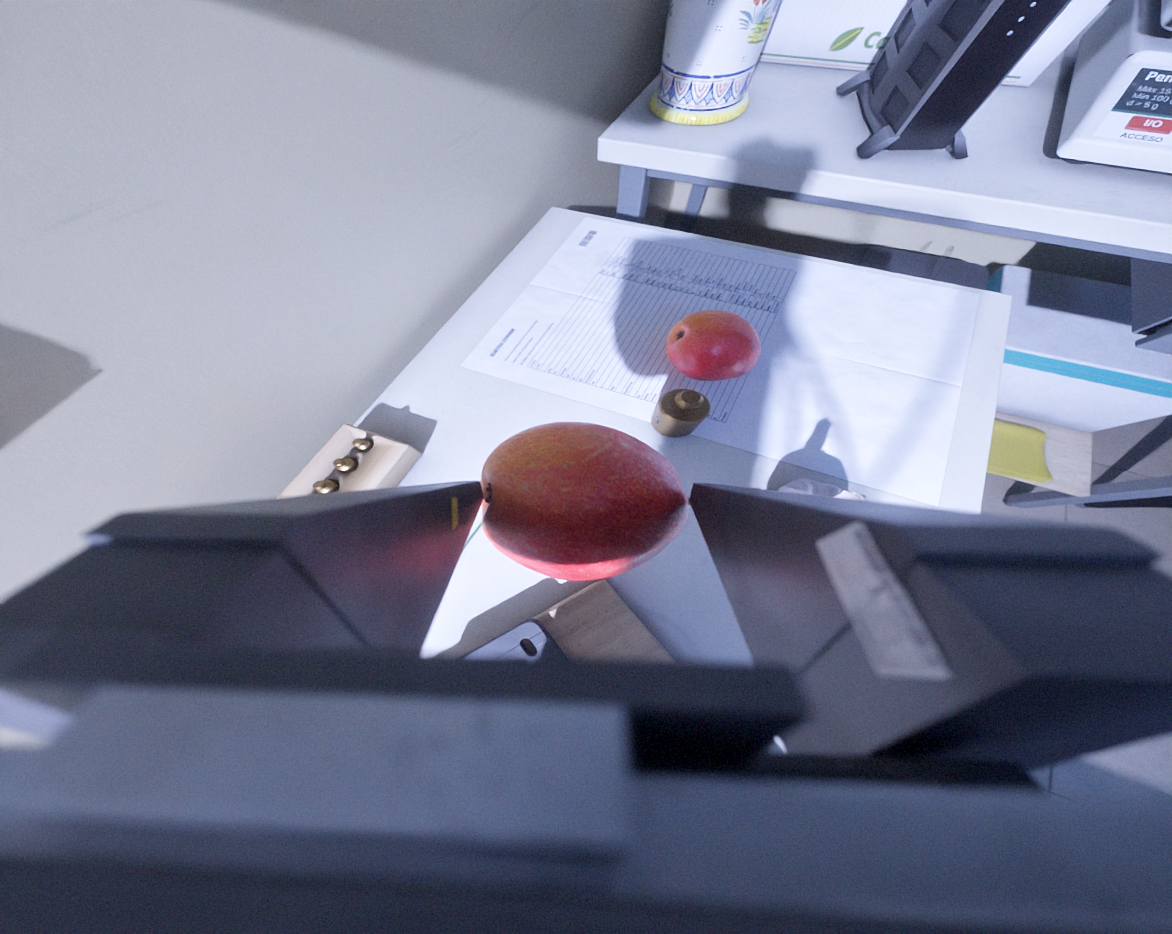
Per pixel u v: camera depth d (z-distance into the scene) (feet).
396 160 0.958
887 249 2.880
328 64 0.737
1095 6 1.304
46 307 0.576
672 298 1.341
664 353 1.240
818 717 0.208
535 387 1.207
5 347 0.560
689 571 0.951
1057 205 1.230
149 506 0.844
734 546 0.323
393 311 1.198
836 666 0.194
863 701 0.175
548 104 1.367
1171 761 2.622
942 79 1.155
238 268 0.771
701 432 1.111
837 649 0.193
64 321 0.599
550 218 1.564
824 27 1.559
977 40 1.066
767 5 1.216
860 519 0.176
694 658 0.870
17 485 0.643
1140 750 2.654
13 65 0.461
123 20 0.513
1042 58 1.447
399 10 0.800
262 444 1.018
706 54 1.320
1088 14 1.324
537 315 1.337
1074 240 1.375
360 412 1.289
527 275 1.428
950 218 1.446
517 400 1.192
